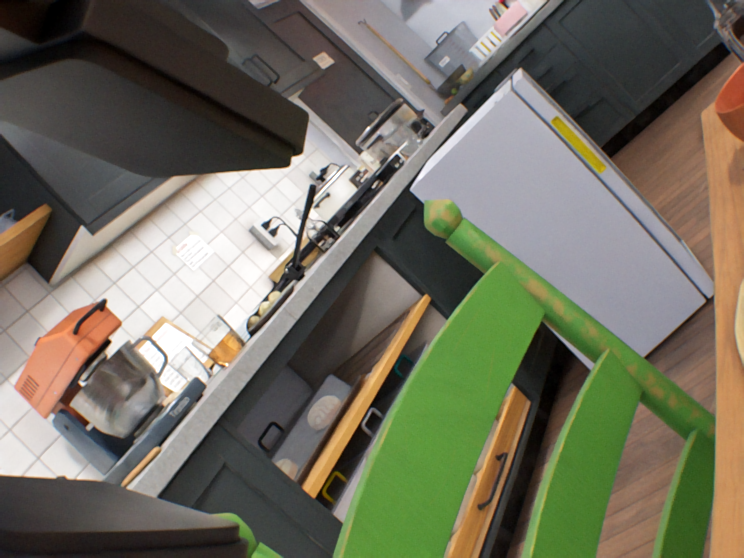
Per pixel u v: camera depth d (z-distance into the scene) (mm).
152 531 82
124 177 2328
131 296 2507
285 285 2347
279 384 2693
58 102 86
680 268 2190
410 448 518
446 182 2219
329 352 2670
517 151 2157
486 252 685
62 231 2185
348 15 4769
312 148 3644
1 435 1938
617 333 2269
